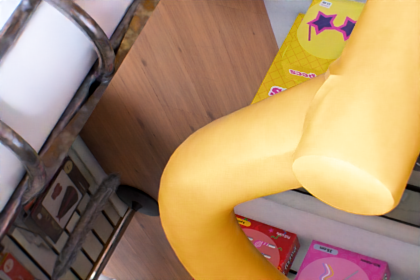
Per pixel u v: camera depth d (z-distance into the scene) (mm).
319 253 1968
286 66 2023
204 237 966
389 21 658
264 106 742
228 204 848
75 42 1377
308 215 1893
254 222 2047
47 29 1342
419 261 1838
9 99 1298
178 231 960
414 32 651
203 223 922
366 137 614
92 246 4230
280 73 2106
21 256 3769
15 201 1374
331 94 646
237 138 763
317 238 1976
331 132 620
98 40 1361
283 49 2140
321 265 1951
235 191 803
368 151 610
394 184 616
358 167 607
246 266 1073
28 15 1309
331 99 641
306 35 2038
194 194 855
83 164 4000
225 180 797
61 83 1369
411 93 634
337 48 1997
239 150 760
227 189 808
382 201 627
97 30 1353
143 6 1531
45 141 1424
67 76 1377
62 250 3813
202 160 817
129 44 1504
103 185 3927
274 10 2230
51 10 1349
